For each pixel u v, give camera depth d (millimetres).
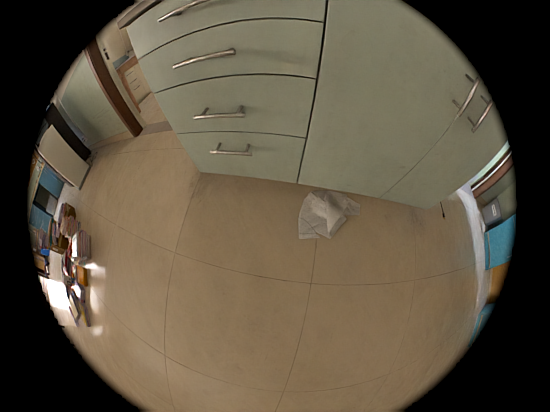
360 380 293
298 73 224
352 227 628
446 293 403
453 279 426
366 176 473
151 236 620
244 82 258
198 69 220
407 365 250
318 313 491
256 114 340
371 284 522
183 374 323
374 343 393
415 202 526
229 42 166
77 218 653
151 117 1088
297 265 575
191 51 173
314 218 647
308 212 658
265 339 451
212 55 165
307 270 565
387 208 658
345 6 63
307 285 541
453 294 377
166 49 150
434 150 257
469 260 434
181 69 212
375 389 222
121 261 553
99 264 521
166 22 81
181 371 331
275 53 189
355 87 218
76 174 688
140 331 399
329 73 208
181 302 503
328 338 439
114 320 382
